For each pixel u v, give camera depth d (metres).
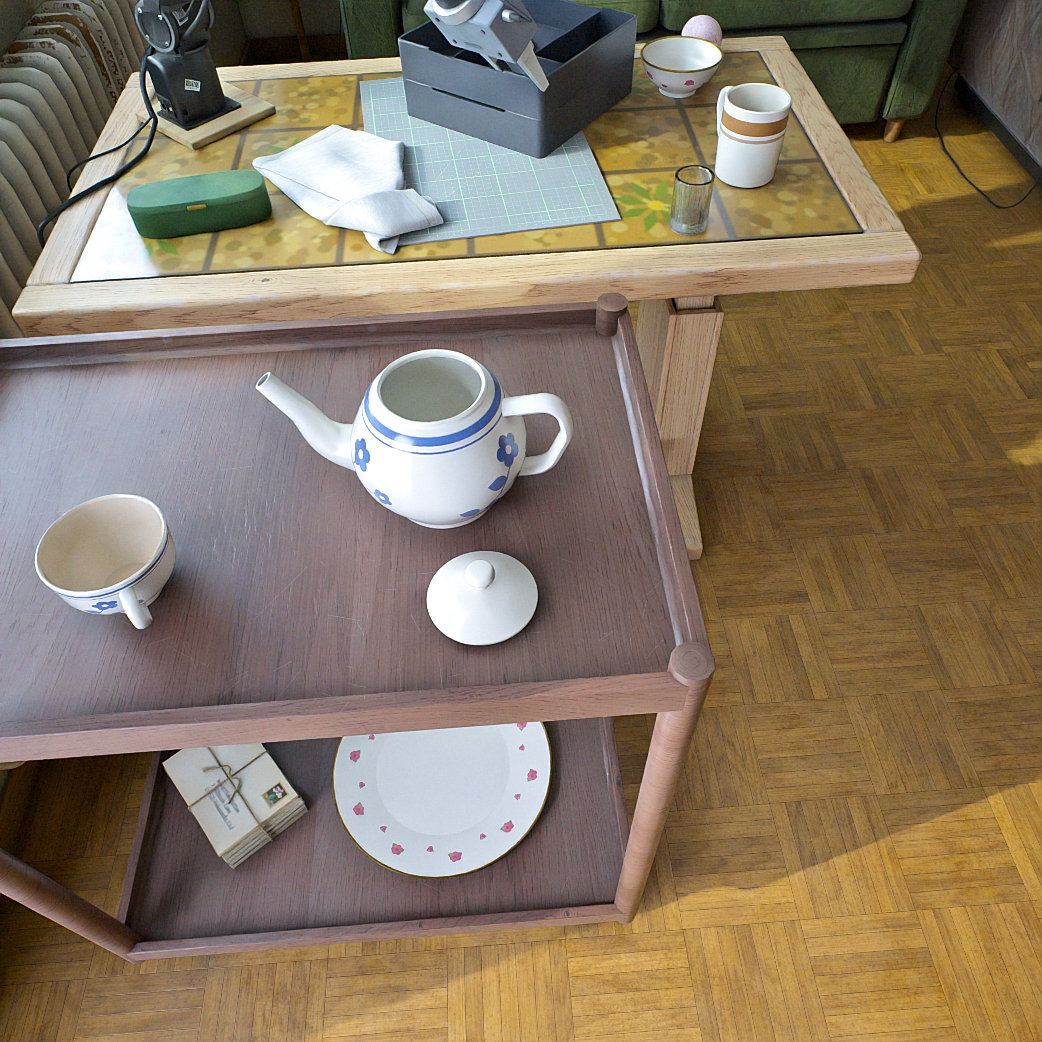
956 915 1.130
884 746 1.281
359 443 0.613
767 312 1.948
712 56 1.217
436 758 1.151
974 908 1.135
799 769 1.262
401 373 0.653
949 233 2.128
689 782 1.254
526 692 0.548
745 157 1.025
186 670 0.590
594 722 1.183
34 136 1.165
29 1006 1.090
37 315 0.942
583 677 0.578
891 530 1.541
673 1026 1.058
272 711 0.544
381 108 1.216
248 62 2.800
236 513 0.679
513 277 0.954
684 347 1.302
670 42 1.235
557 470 0.699
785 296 1.984
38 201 1.145
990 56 2.267
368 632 0.605
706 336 1.288
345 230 1.025
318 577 0.637
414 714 0.552
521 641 0.597
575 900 1.036
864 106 2.309
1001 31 2.214
